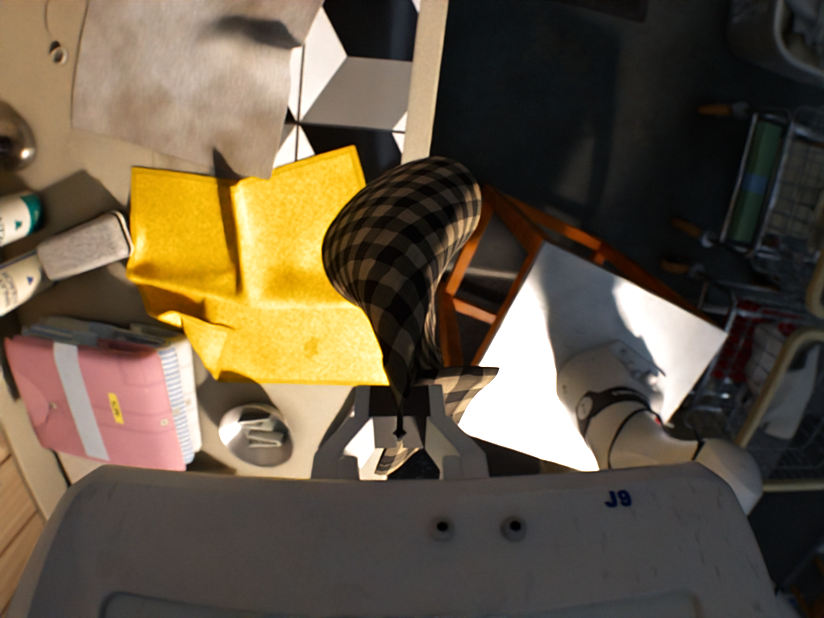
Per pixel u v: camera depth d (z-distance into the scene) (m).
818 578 2.252
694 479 0.110
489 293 1.488
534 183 1.325
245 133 0.480
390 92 0.459
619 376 0.660
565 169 1.299
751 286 1.185
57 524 0.094
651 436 0.527
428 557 0.097
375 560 0.097
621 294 0.691
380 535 0.102
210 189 0.512
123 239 0.514
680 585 0.086
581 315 0.711
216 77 0.453
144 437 0.560
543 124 1.246
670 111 1.190
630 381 0.656
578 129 1.243
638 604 0.086
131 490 0.108
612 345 0.720
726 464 0.396
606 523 0.102
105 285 0.580
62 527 0.094
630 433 0.552
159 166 0.505
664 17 1.070
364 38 0.434
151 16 0.423
